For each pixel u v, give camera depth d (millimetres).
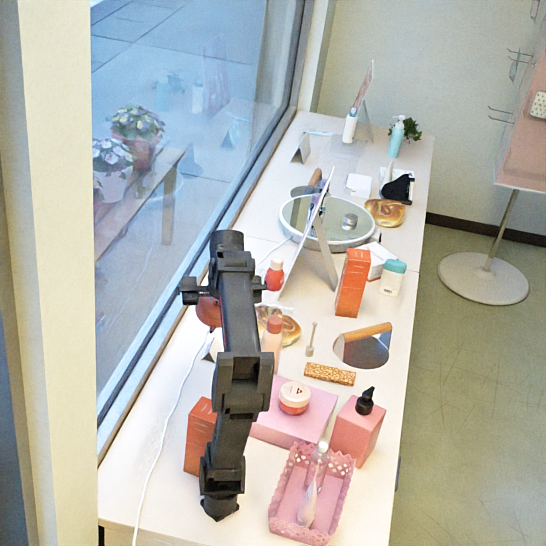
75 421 1095
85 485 1226
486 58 3127
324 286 2062
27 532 1100
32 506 1093
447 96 3254
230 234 1363
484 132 3313
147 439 1529
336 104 3378
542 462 2405
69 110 814
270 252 2172
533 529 2178
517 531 2165
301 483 1480
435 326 2943
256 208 2376
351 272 1868
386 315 1985
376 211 2377
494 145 3338
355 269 1862
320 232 1987
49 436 1004
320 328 1904
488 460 2383
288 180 2565
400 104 3318
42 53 723
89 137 887
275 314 1858
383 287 2051
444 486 2272
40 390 953
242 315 1189
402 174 2636
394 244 2296
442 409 2553
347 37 3194
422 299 3087
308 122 3009
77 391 1071
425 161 2834
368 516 1437
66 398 1032
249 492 1450
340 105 3377
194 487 1443
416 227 2401
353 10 3124
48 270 864
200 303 1534
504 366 2788
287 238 2213
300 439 1520
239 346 1140
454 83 3215
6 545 1132
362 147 2870
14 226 805
